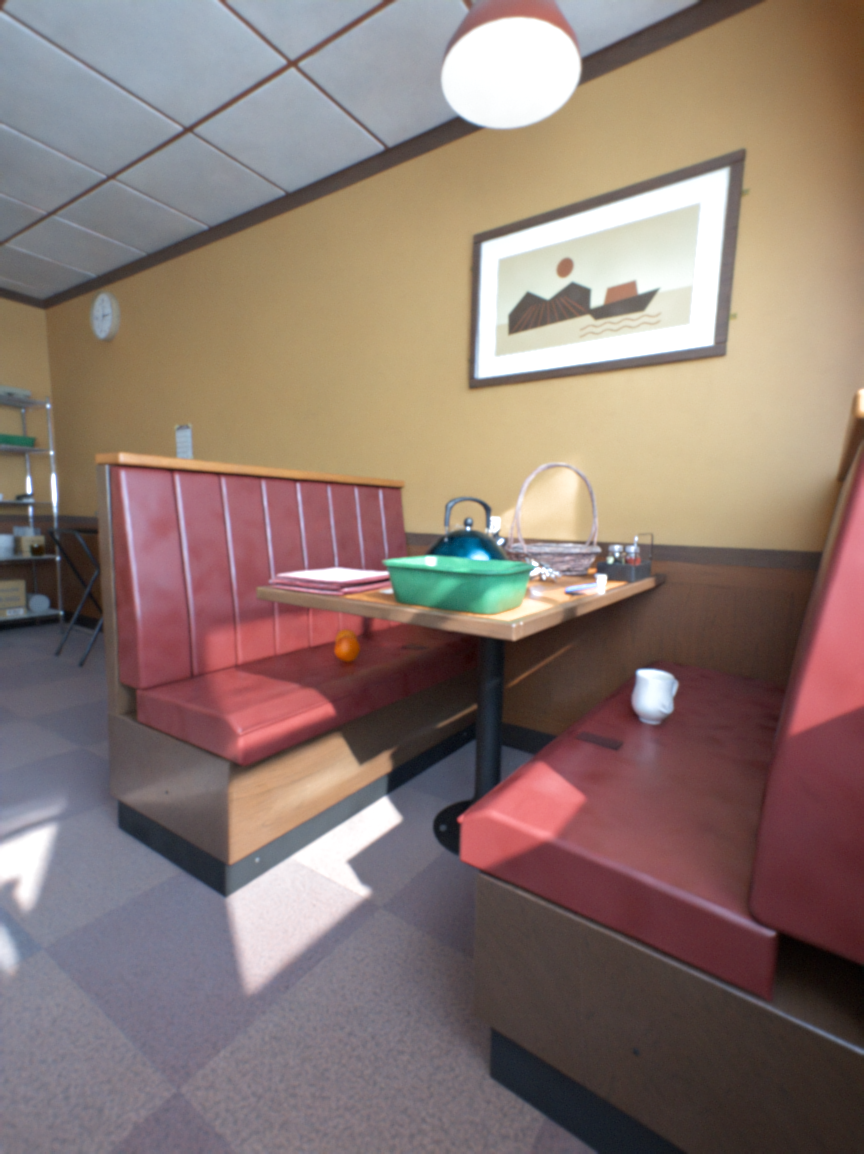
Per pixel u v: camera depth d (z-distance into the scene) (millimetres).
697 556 1787
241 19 1761
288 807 1450
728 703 1476
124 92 2077
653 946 764
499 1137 860
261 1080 935
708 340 1717
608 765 1078
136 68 1962
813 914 654
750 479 1692
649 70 1764
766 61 1597
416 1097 913
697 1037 737
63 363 4100
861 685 609
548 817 888
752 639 1724
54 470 3920
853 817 624
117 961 1169
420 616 1046
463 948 1213
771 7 1584
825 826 639
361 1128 868
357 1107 897
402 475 2437
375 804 1787
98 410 3880
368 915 1303
